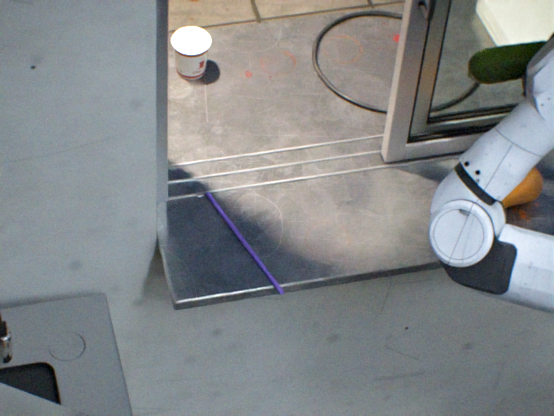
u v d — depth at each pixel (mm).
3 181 1983
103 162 1999
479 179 1769
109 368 2081
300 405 2560
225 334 2355
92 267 2158
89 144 1968
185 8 3932
